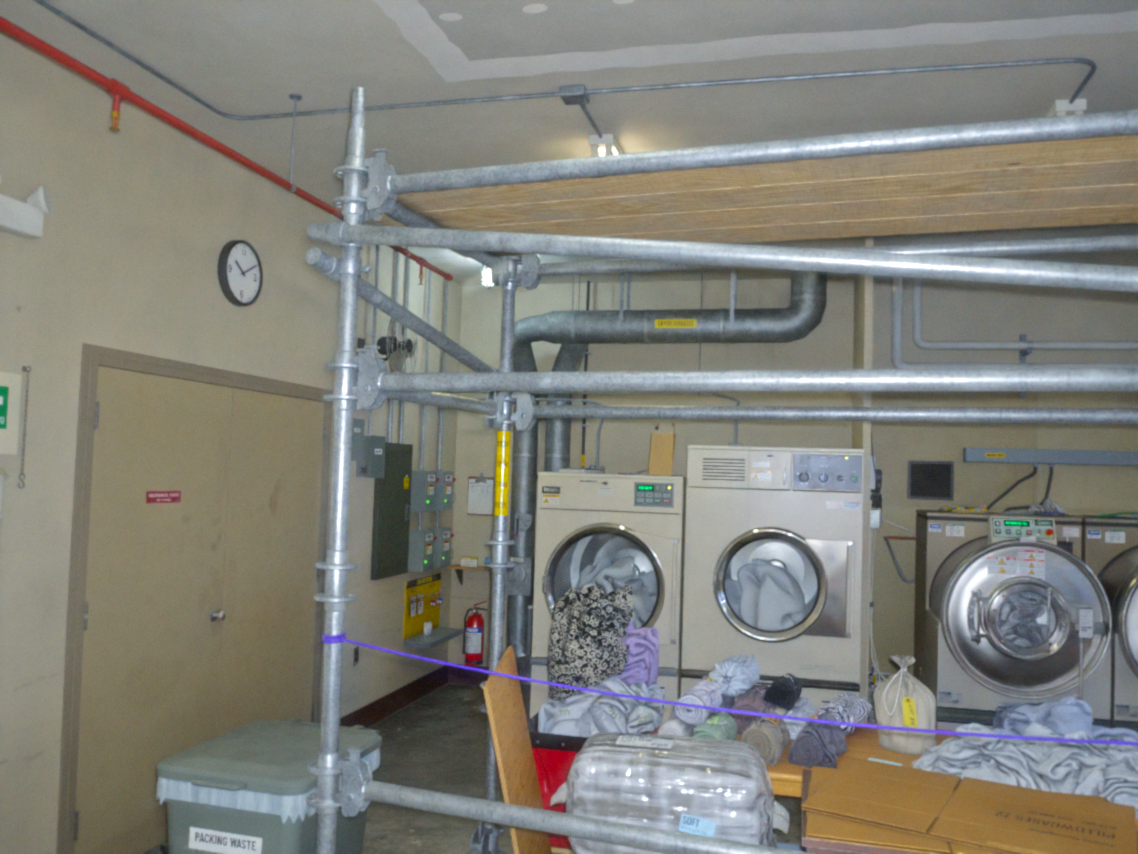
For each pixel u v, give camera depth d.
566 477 5.657
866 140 2.092
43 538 3.454
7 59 3.244
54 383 3.494
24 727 3.374
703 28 3.114
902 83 3.491
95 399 3.685
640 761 2.387
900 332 6.596
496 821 2.307
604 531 5.550
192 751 2.767
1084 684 4.825
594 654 3.894
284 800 2.557
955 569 5.014
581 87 3.599
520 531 7.145
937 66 3.317
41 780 3.453
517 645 7.123
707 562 5.417
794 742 3.162
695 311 6.600
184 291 4.228
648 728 3.931
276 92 3.766
